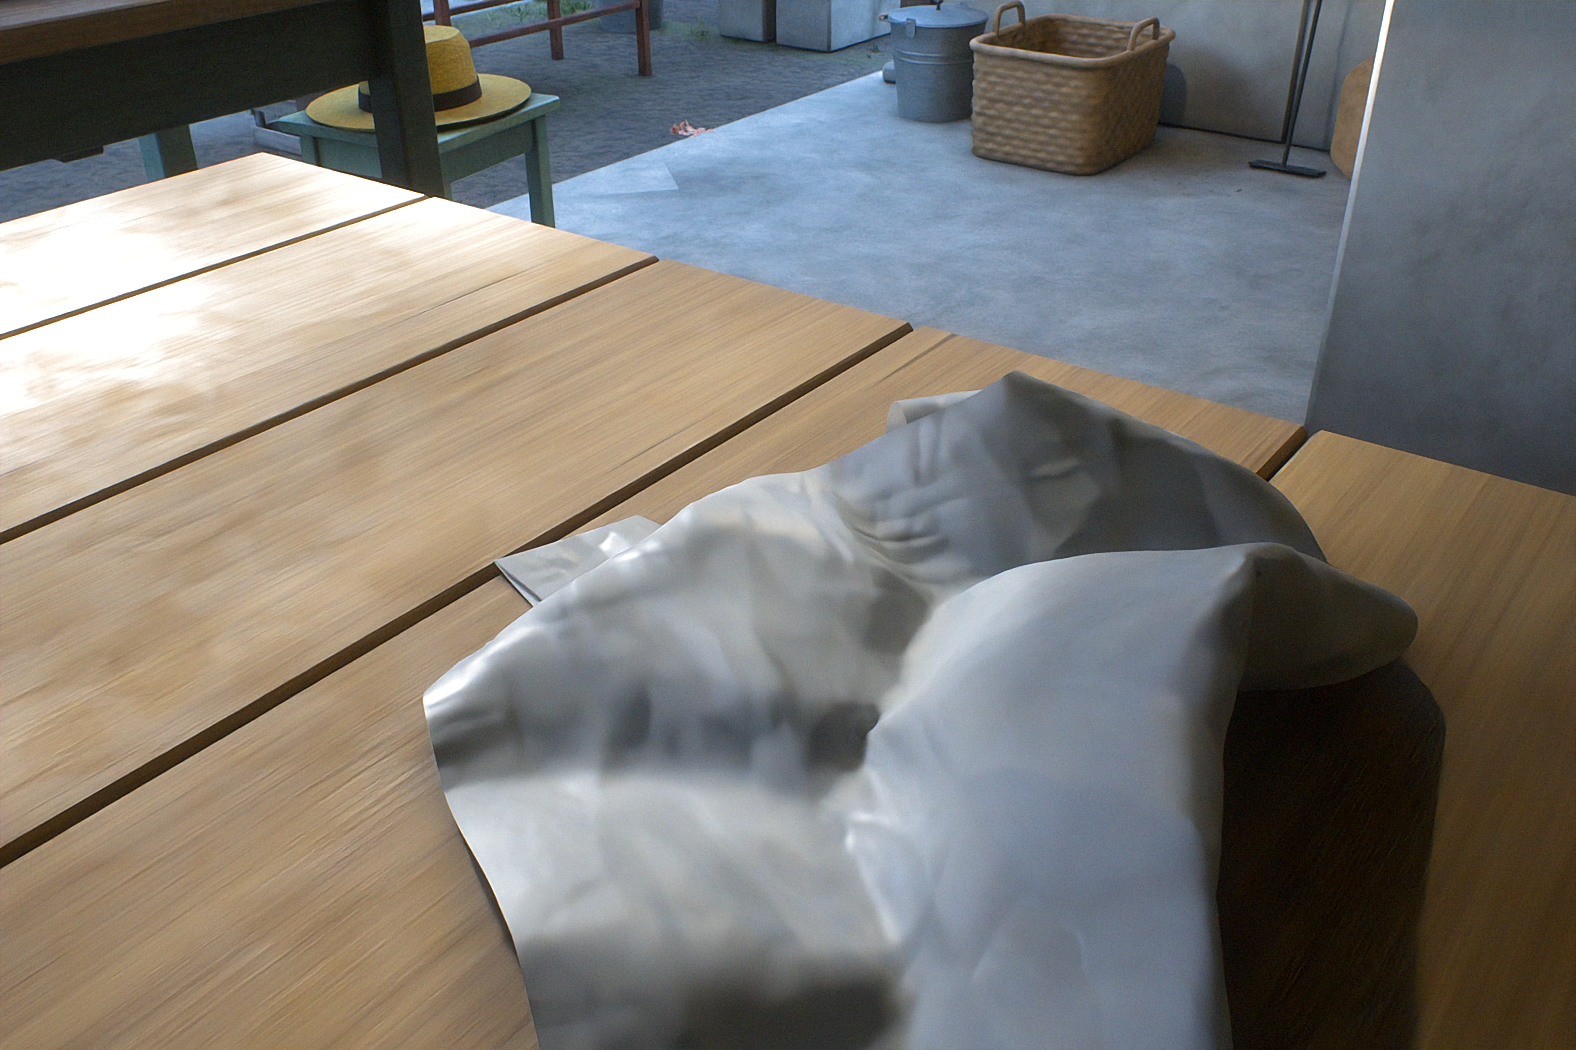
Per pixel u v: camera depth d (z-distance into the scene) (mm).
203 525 527
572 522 530
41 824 390
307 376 639
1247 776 403
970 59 3862
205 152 3743
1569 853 375
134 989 340
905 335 684
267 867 375
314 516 532
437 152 1917
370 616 475
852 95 4195
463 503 540
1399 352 2107
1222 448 573
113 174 3581
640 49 4395
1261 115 3719
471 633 466
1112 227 3176
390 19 1796
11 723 428
